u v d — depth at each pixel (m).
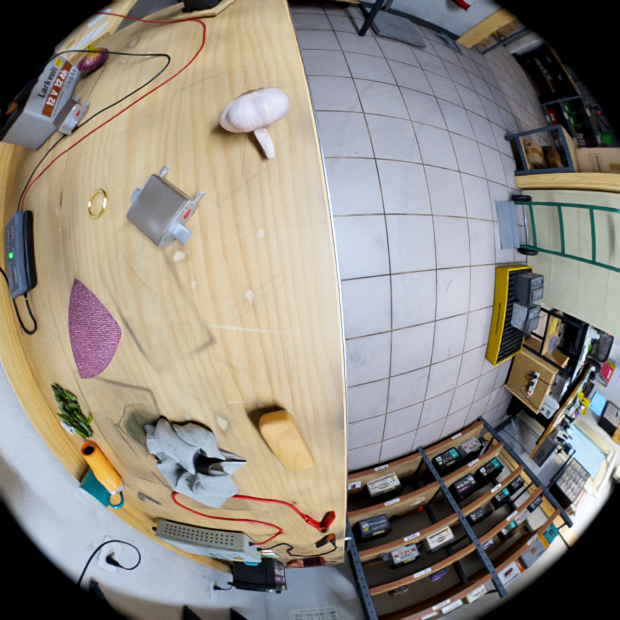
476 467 1.180
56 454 0.175
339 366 0.237
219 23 0.097
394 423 1.459
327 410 0.251
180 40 0.099
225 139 0.166
